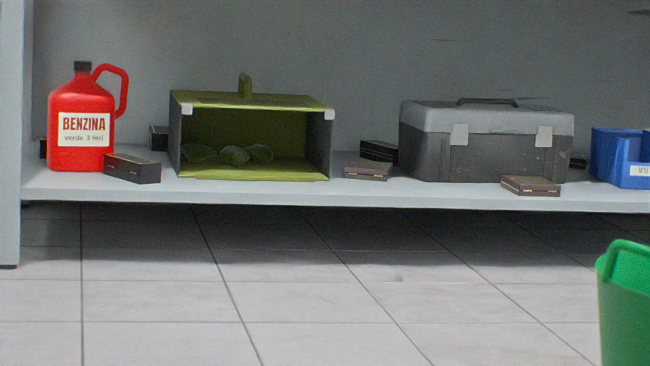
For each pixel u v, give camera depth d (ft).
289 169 9.727
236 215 10.766
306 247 9.685
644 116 11.746
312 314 7.804
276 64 10.930
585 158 10.897
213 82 10.846
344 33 11.003
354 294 8.354
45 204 10.718
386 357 7.016
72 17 10.496
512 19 11.297
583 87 11.563
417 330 7.596
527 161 9.819
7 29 8.108
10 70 8.161
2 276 8.241
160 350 6.885
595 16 11.456
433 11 11.131
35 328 7.138
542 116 9.781
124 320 7.411
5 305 7.565
